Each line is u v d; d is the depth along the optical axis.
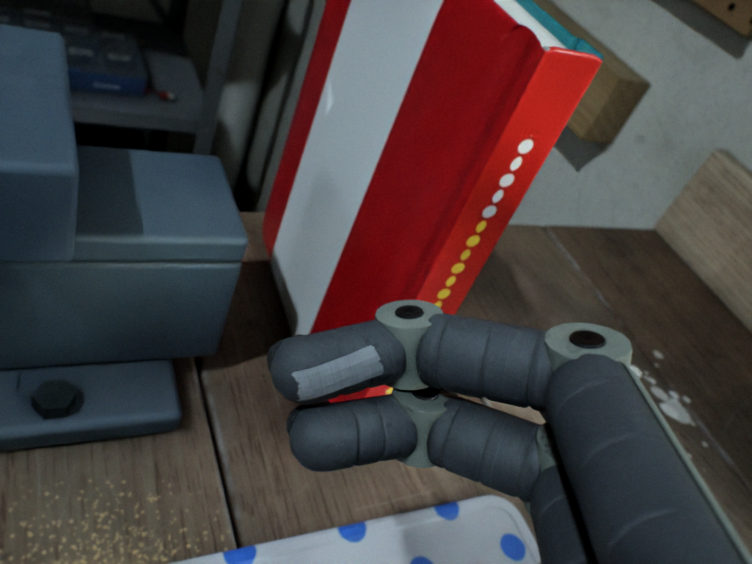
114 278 0.251
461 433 0.131
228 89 1.518
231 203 0.275
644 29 0.640
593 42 0.675
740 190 0.535
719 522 0.080
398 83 0.248
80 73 1.127
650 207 0.635
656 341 0.473
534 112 0.195
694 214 0.571
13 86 0.215
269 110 1.576
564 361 0.119
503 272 0.471
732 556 0.075
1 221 0.199
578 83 0.193
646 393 0.110
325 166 0.310
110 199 0.251
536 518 0.117
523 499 0.129
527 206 0.787
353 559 0.270
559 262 0.508
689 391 0.442
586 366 0.114
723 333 0.514
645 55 0.639
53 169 0.194
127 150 0.277
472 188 0.210
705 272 0.563
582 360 0.116
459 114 0.213
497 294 0.448
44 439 0.257
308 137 0.332
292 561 0.260
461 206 0.215
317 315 0.315
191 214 0.261
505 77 0.197
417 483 0.312
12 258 0.210
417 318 0.136
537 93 0.190
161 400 0.281
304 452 0.128
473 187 0.210
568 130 0.728
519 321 0.434
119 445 0.275
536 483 0.122
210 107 1.199
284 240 0.361
